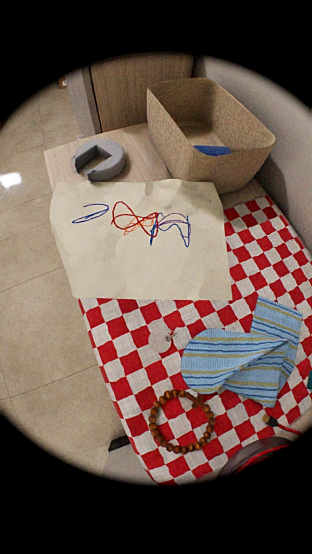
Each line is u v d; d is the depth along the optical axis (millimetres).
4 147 1458
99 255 279
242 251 299
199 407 223
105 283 265
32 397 871
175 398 225
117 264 278
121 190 326
